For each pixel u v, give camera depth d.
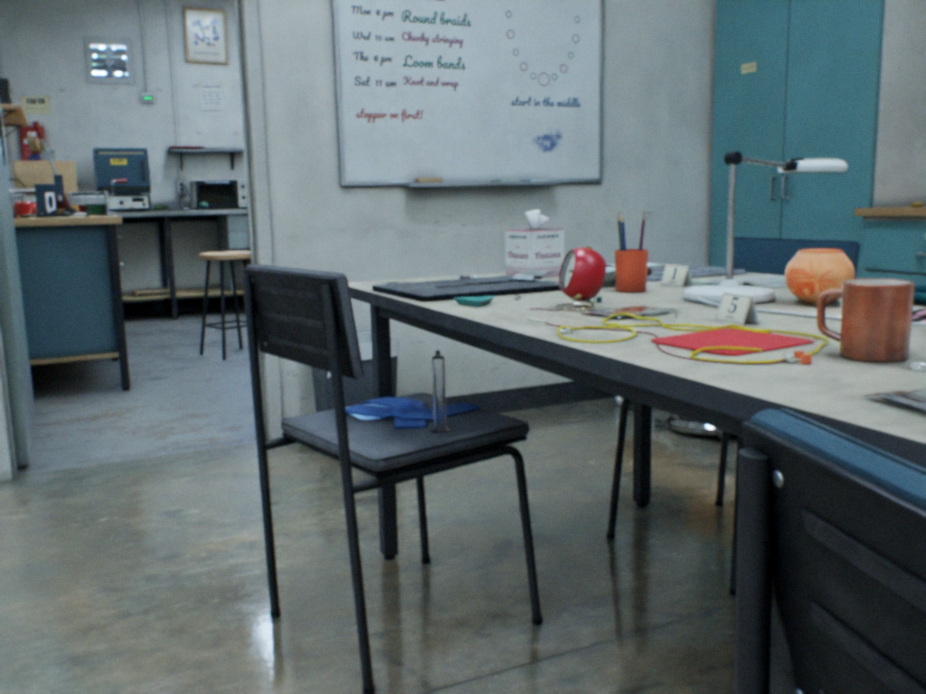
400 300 1.808
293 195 3.296
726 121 3.949
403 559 2.288
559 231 2.261
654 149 3.975
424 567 2.236
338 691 1.679
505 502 2.698
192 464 3.165
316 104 3.284
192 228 7.663
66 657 1.829
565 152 3.763
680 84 3.985
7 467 2.996
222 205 7.306
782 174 3.676
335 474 3.012
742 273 2.210
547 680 1.701
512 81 3.606
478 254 3.668
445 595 2.075
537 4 3.604
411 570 2.219
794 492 0.471
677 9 3.919
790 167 1.731
